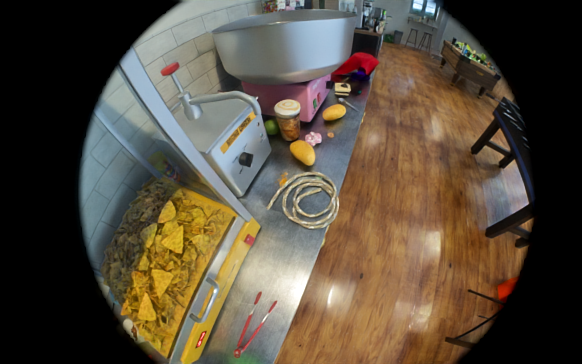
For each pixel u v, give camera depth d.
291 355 0.907
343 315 1.040
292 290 0.368
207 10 0.396
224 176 0.393
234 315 0.338
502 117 1.091
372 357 0.860
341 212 1.445
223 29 0.457
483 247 1.154
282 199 0.493
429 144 1.829
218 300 0.316
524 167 0.791
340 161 0.555
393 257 1.223
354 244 1.300
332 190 0.489
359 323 1.001
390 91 2.485
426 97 2.431
